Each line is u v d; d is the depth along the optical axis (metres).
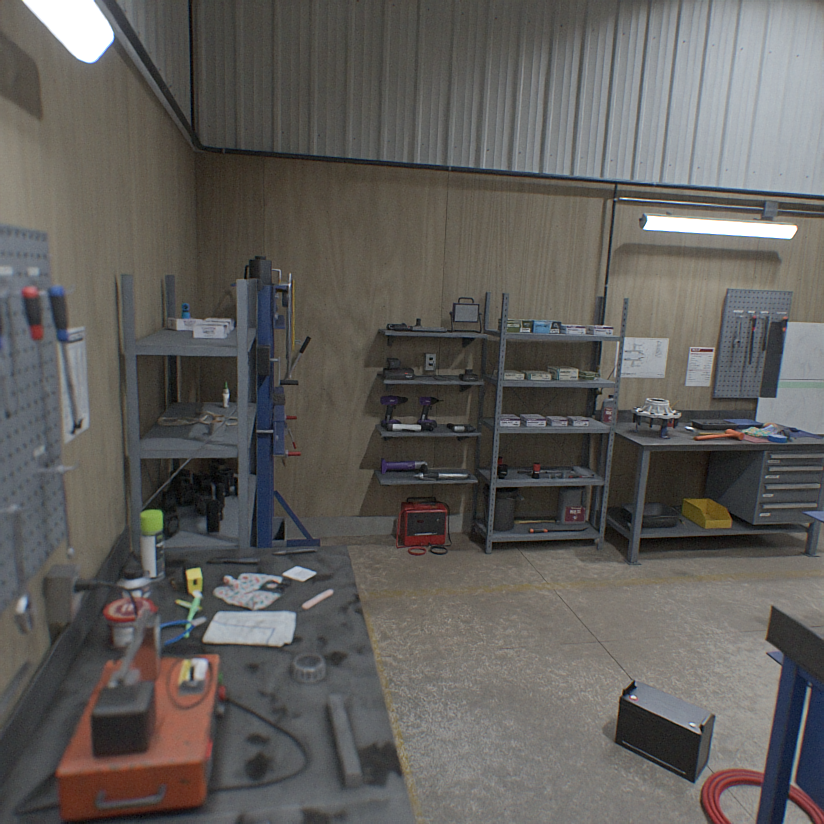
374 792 1.241
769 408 5.259
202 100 4.088
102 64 1.990
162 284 3.018
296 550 2.294
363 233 4.431
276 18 4.075
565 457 5.048
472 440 4.876
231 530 2.534
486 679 3.149
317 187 4.318
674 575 4.400
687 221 4.675
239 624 1.800
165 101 3.079
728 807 2.425
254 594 1.937
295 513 4.729
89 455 1.869
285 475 4.660
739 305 5.027
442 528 4.708
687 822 2.348
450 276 4.601
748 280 5.043
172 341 2.364
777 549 4.933
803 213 5.007
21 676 1.002
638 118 4.638
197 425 2.667
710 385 5.162
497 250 4.628
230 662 1.637
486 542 4.611
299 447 4.639
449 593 4.007
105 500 2.042
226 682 1.556
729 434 4.617
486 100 4.411
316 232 4.373
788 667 1.822
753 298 5.037
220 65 4.085
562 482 4.621
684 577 4.375
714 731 2.844
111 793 1.137
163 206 3.036
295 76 4.178
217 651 1.682
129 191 2.352
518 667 3.260
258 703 1.485
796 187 4.986
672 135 4.722
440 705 2.940
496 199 4.555
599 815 2.363
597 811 2.380
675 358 5.058
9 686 0.975
